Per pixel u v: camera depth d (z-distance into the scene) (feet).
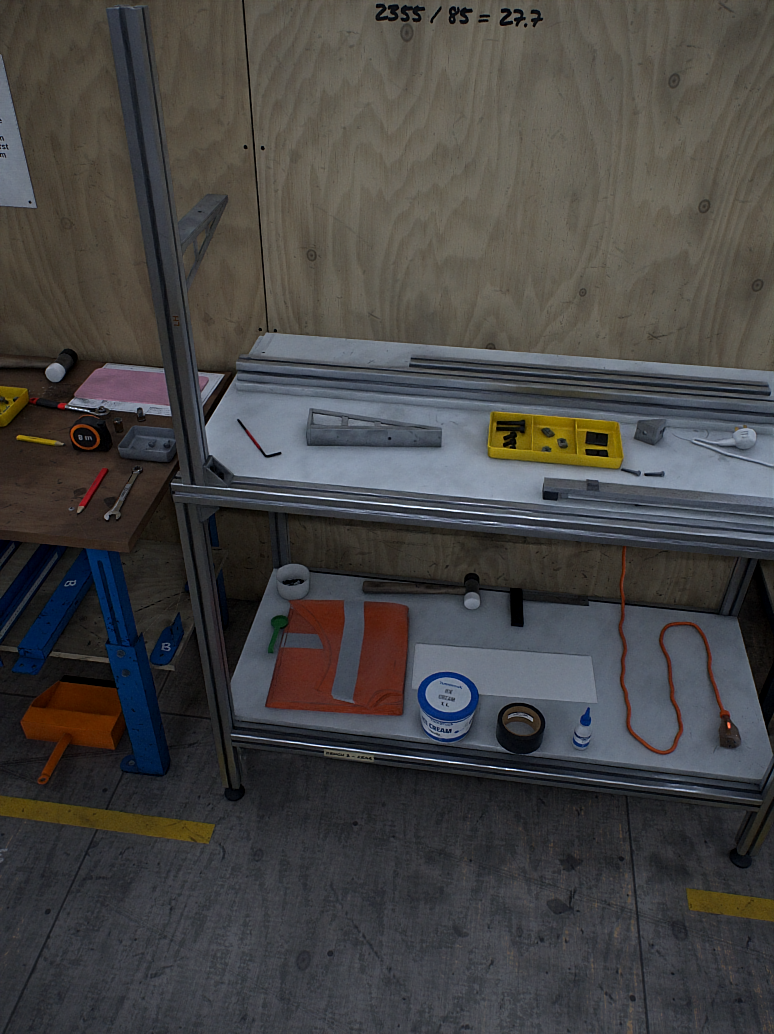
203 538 5.080
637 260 5.865
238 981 5.550
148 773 6.775
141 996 5.467
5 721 7.180
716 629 6.992
